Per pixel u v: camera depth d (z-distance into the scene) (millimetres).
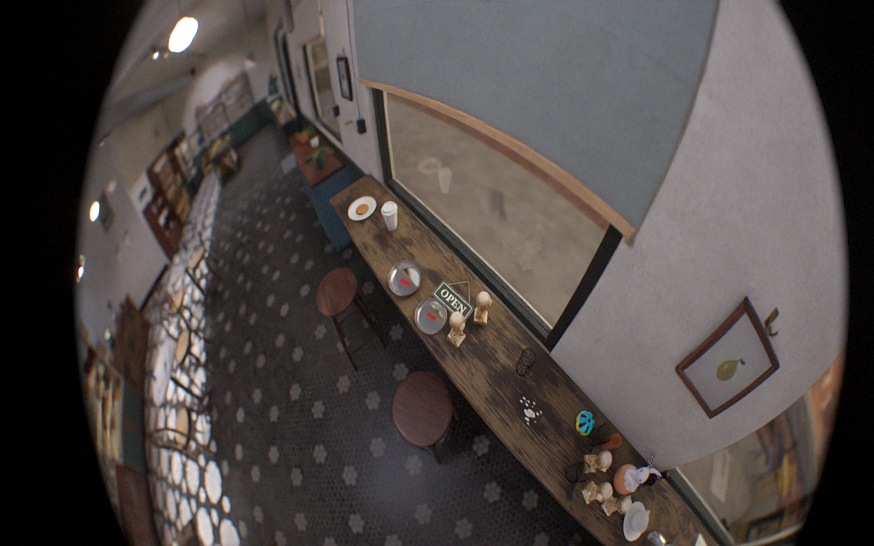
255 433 1350
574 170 498
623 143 368
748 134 121
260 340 1812
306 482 1276
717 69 127
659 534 440
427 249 1227
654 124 292
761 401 182
